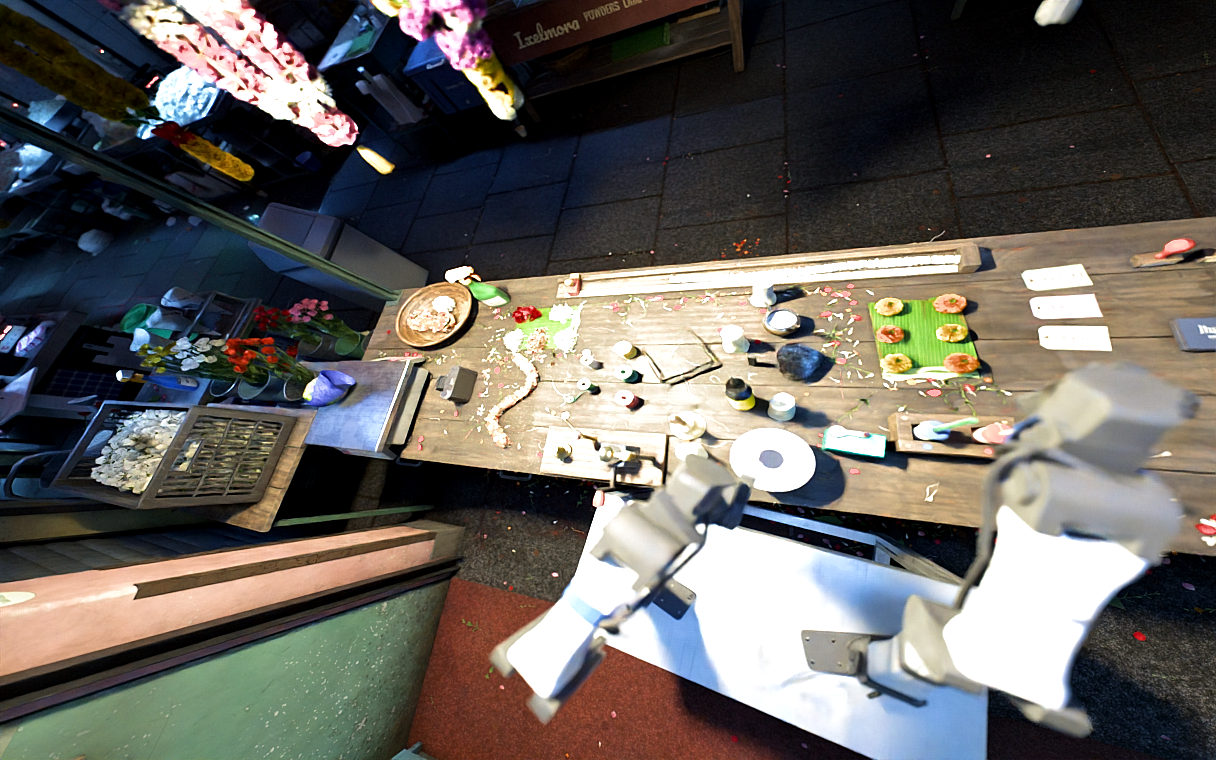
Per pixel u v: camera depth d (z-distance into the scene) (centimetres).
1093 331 74.8
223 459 124.4
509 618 157.8
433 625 163.8
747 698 69.2
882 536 117.7
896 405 81.0
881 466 77.6
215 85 320.9
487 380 120.0
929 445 71.3
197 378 169.2
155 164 427.0
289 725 115.2
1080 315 76.4
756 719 121.2
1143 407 27.9
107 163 87.3
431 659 161.7
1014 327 79.4
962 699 60.7
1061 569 29.8
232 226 104.7
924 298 87.4
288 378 146.1
